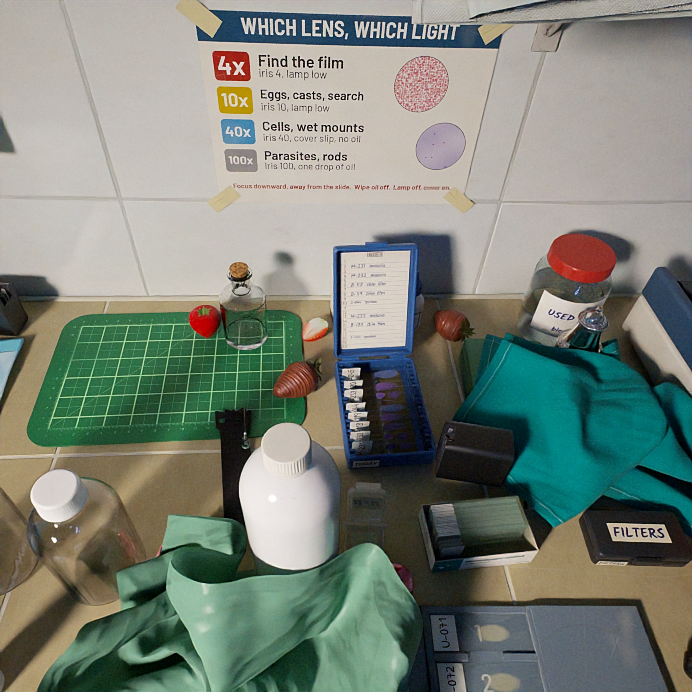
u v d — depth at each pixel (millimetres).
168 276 665
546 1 260
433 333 664
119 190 579
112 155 550
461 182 592
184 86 506
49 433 545
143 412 566
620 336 674
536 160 581
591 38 497
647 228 654
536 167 586
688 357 556
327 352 636
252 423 563
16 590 450
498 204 618
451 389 607
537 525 505
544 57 507
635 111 549
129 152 549
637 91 535
